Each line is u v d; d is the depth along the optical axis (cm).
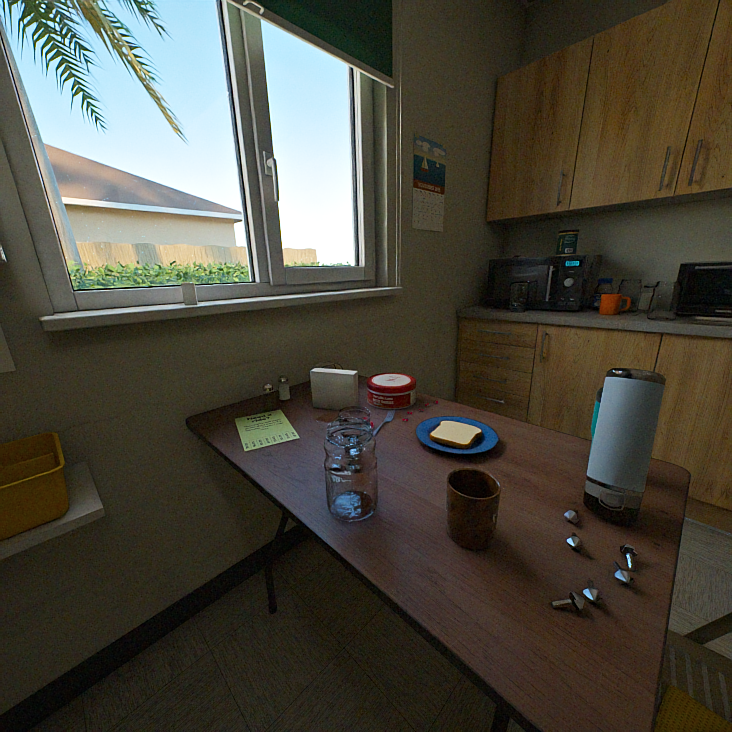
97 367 88.3
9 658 87.2
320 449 83.2
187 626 116.9
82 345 85.4
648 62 148.9
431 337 194.7
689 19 138.9
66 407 85.4
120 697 98.5
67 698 97.5
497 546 53.0
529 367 186.6
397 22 132.5
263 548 136.3
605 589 45.8
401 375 115.5
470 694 96.2
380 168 148.8
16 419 79.6
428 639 41.3
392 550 52.8
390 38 133.2
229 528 124.2
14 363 77.7
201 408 109.0
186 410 105.8
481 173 200.1
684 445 147.4
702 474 145.5
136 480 99.6
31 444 79.6
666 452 152.3
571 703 34.3
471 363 211.4
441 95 162.9
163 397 100.5
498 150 198.1
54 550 89.2
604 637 40.1
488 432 85.6
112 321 82.8
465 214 196.2
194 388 106.3
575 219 205.4
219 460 116.6
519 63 207.1
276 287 127.7
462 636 40.5
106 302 92.9
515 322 186.7
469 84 176.5
